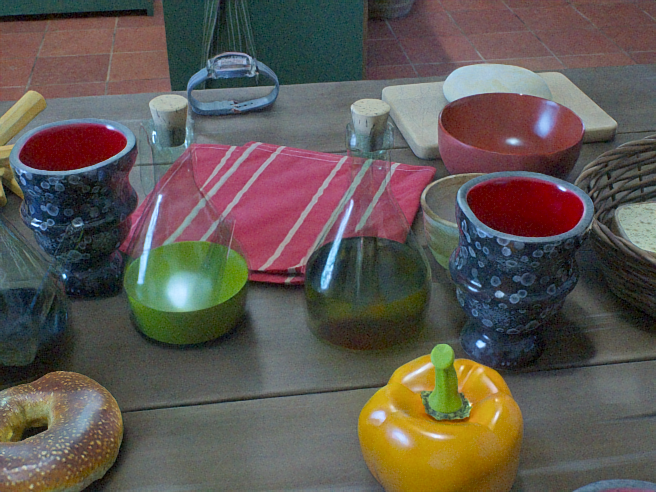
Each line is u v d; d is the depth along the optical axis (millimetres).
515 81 856
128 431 543
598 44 3188
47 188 588
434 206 670
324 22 2497
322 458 524
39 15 3452
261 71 892
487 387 470
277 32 2493
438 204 674
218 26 2420
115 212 622
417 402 469
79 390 534
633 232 660
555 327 626
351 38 2533
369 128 541
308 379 581
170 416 553
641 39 3228
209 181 789
